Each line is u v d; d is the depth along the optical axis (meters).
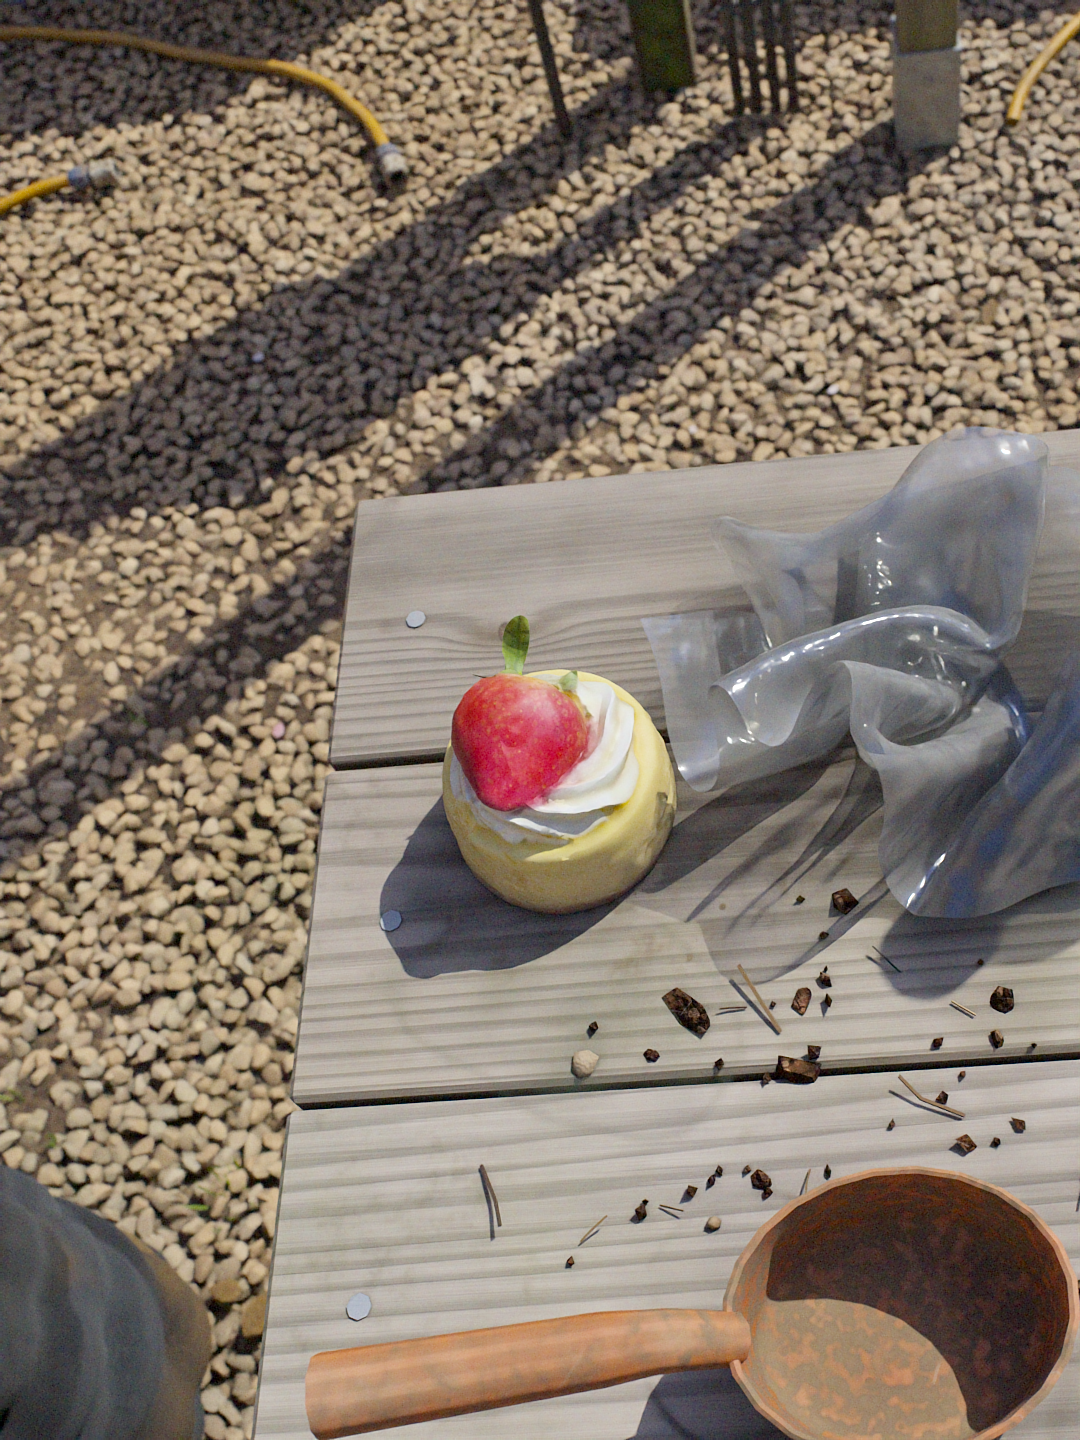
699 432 1.729
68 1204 1.218
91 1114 1.406
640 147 1.987
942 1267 0.436
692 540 0.584
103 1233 1.210
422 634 0.576
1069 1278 0.393
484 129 2.053
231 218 2.014
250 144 2.093
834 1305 0.435
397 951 0.511
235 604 1.690
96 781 1.588
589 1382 0.378
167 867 1.539
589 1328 0.381
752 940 0.498
